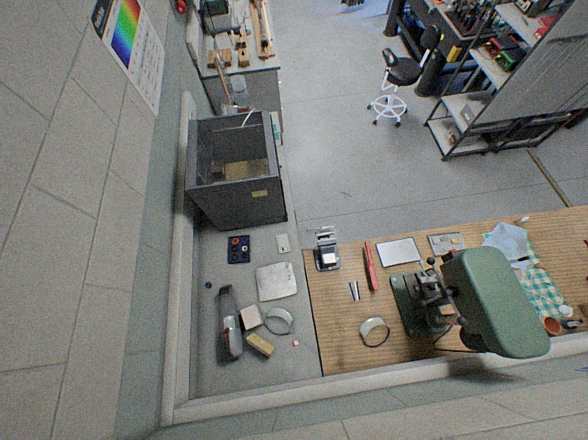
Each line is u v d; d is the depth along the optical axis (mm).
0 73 533
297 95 3299
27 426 482
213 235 1497
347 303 1299
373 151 2847
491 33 2234
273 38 2341
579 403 543
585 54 1739
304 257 1415
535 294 1279
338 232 2438
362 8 4136
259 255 1431
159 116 1255
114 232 804
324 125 3050
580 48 1688
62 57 705
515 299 717
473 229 1445
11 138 535
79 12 801
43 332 538
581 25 1538
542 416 514
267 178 1062
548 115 2371
